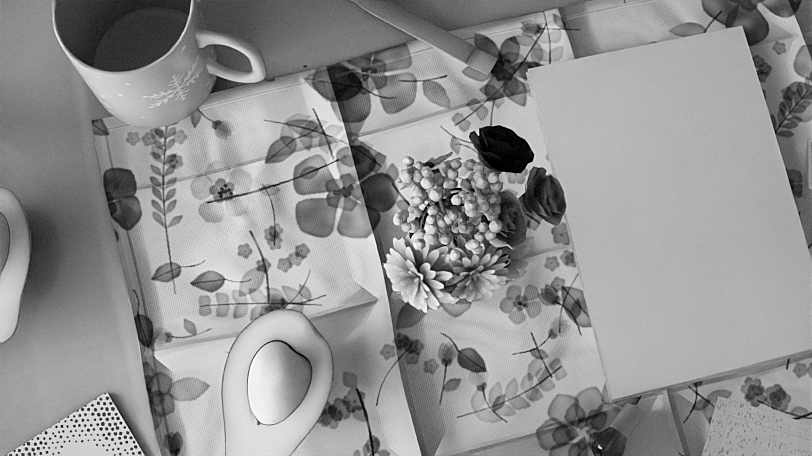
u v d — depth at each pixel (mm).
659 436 893
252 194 925
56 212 923
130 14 944
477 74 945
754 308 906
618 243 915
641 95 937
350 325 907
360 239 920
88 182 927
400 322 908
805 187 931
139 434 891
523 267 827
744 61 944
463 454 890
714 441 891
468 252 795
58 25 827
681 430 894
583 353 905
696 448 891
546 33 952
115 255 917
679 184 924
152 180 926
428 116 939
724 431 892
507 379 901
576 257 914
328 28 953
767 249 915
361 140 934
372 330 907
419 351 904
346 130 936
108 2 909
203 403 894
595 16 955
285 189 926
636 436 893
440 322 908
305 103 939
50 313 907
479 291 812
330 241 919
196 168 929
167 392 895
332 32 952
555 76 939
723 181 925
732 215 920
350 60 946
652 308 906
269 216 922
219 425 891
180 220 921
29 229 885
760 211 921
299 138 934
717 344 901
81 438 887
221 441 889
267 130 935
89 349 903
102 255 916
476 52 947
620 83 939
